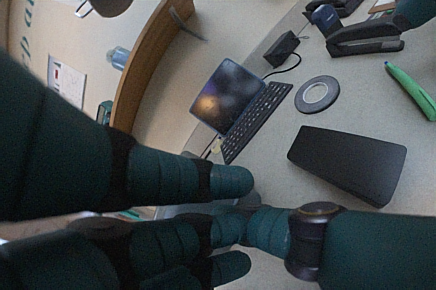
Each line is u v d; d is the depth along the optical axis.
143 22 0.276
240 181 0.080
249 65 0.423
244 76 0.370
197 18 0.308
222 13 0.302
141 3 0.219
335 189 0.096
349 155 0.080
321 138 0.119
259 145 0.267
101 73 0.352
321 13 0.119
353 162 0.074
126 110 0.382
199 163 0.069
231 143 0.367
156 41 0.269
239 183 0.080
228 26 0.338
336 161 0.092
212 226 0.066
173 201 0.053
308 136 0.138
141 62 0.283
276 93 0.278
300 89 0.210
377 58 0.064
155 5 0.241
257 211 0.078
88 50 0.264
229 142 0.385
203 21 0.318
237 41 0.379
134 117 0.498
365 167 0.062
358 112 0.094
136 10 0.233
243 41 0.379
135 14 0.243
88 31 0.210
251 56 0.401
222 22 0.327
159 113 0.523
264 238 0.057
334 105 0.132
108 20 0.218
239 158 0.314
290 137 0.197
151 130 0.564
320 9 0.114
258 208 0.084
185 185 0.054
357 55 0.097
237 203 0.156
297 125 0.192
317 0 0.141
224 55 0.412
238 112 0.416
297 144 0.150
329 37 0.119
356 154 0.074
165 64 0.405
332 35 0.111
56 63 0.214
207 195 0.068
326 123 0.139
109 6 0.091
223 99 0.409
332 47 0.128
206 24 0.328
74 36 0.189
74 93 0.350
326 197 0.102
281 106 0.256
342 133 0.094
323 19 0.127
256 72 0.441
